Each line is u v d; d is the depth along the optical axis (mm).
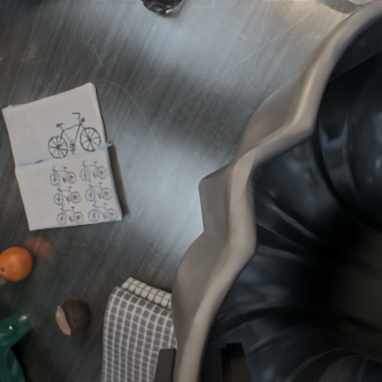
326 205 190
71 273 587
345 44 89
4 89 560
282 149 86
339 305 167
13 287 648
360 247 169
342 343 178
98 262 562
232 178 83
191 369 83
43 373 670
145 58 464
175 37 444
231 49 423
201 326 82
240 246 84
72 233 569
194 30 434
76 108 506
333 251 177
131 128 492
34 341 659
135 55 468
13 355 631
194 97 452
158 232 511
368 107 197
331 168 199
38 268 613
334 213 188
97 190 513
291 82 119
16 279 586
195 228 489
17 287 644
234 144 446
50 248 593
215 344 184
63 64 511
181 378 82
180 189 485
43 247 598
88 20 482
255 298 187
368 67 164
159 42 453
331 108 189
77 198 532
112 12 467
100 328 590
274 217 187
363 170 204
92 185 516
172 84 459
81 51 496
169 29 445
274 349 194
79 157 513
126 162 506
